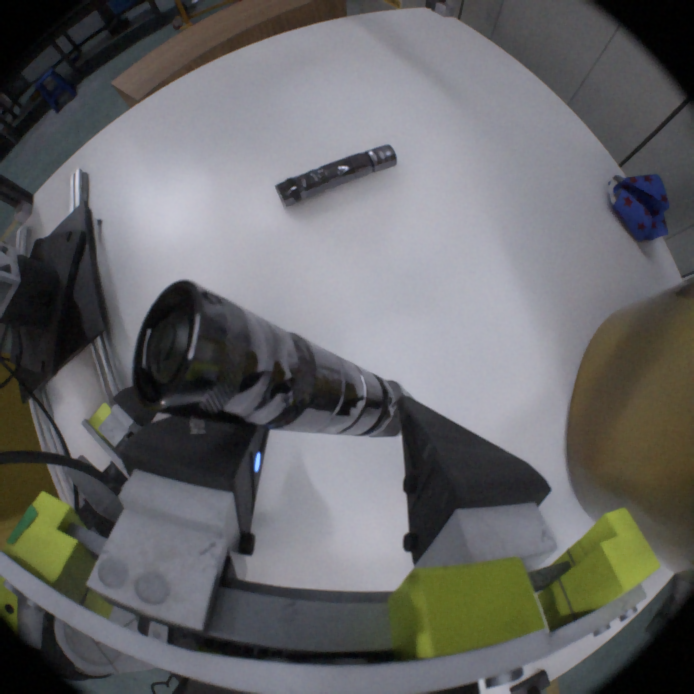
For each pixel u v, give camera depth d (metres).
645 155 0.359
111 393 0.254
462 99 0.294
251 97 0.311
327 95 0.303
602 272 0.259
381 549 0.243
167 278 0.285
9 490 0.537
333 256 0.276
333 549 0.246
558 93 0.483
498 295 0.264
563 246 0.265
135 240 0.294
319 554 0.246
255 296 0.276
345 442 0.257
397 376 0.261
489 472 0.062
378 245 0.275
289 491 0.255
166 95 0.328
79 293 0.264
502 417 0.251
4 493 0.509
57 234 0.268
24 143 1.536
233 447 0.061
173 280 0.284
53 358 0.248
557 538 0.230
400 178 0.283
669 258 0.254
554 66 0.427
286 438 0.260
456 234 0.272
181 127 0.313
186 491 0.050
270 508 0.253
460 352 0.260
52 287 0.253
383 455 0.254
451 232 0.273
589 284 0.259
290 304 0.273
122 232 0.297
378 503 0.249
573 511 0.233
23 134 1.581
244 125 0.304
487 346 0.259
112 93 1.436
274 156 0.294
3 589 0.051
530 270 0.264
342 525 0.248
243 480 0.061
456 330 0.262
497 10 0.415
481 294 0.265
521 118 0.287
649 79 0.215
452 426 0.089
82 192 0.305
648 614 0.752
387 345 0.264
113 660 0.072
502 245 0.269
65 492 0.245
